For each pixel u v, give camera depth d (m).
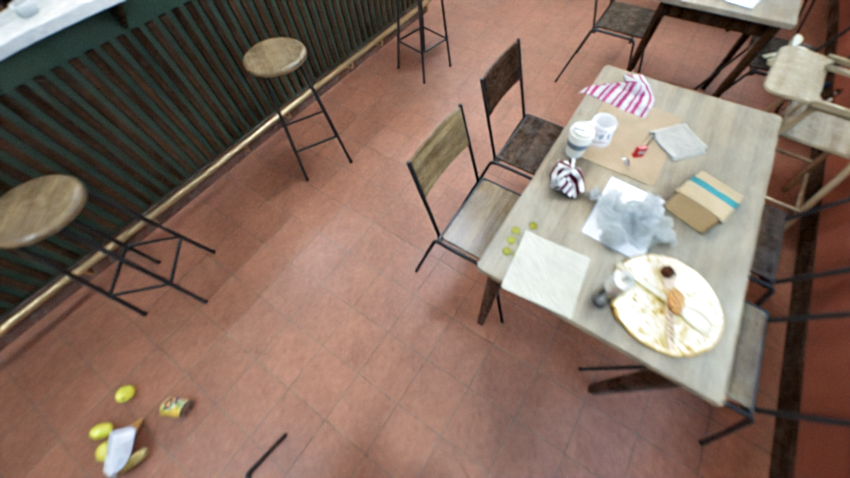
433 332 1.675
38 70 1.367
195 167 2.080
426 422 1.472
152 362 1.644
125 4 1.488
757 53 1.819
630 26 2.211
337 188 2.170
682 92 1.415
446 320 1.704
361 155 2.313
